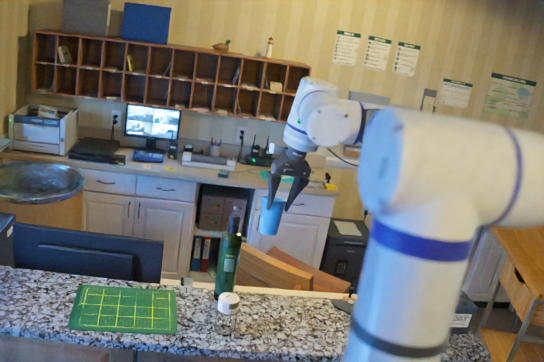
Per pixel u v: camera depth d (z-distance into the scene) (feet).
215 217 10.766
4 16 8.672
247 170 10.851
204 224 10.796
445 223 1.596
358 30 10.907
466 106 11.773
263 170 11.034
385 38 11.027
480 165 1.570
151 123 10.705
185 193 10.160
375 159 1.722
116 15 10.267
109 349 4.363
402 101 11.575
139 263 5.247
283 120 10.787
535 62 11.574
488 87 11.664
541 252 8.174
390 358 1.706
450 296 1.675
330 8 10.683
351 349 1.846
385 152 1.637
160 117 10.683
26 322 4.024
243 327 4.544
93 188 9.919
